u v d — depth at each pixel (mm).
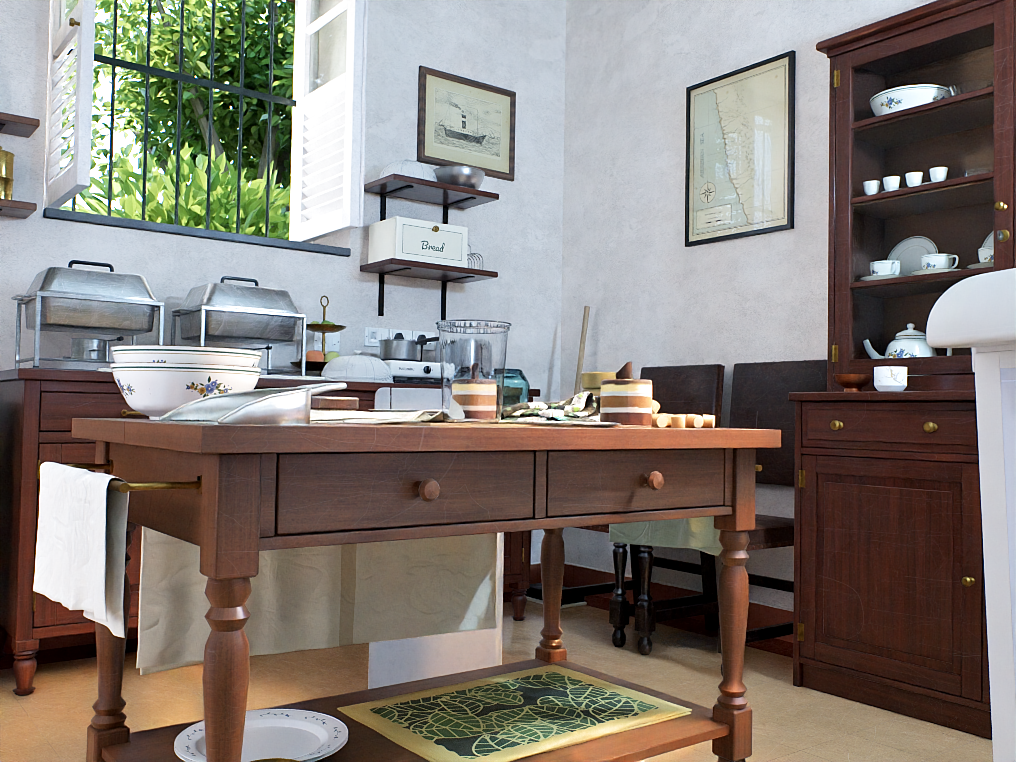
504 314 4150
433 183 3633
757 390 3286
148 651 1653
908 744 2264
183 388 1405
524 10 4243
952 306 655
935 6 2597
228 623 1102
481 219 4081
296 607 1824
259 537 1133
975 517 2339
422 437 1227
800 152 3332
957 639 2372
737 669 1665
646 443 1477
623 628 3168
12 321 2969
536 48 4282
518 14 4221
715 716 1675
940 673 2397
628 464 1506
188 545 1698
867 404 2585
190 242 3314
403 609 1965
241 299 3030
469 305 4036
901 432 2498
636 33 4014
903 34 2710
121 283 2812
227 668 1099
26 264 2996
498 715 1664
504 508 1354
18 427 2570
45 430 2554
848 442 2628
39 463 2537
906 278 2678
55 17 3288
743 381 3346
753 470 1683
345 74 3561
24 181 2996
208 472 1116
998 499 700
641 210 3955
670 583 3756
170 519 1247
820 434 2695
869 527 2570
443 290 3948
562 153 4368
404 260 3549
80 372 2590
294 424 1176
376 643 2423
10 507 2625
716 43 3658
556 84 4351
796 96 3354
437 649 2443
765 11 3475
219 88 3787
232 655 1103
